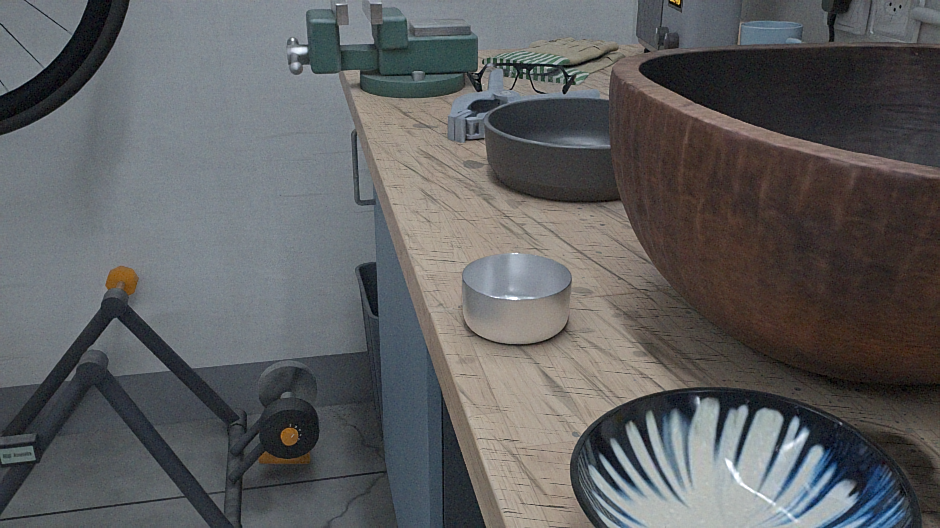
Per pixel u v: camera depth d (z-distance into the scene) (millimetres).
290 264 1972
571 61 1357
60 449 1977
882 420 515
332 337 2067
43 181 1789
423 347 1065
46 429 1549
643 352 585
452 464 1119
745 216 463
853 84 712
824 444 434
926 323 454
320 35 1179
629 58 624
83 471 1906
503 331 583
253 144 1846
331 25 1177
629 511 419
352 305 2044
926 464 476
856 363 491
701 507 432
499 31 1856
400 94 1208
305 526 1751
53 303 1896
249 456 1788
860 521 399
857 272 444
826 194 432
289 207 1918
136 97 1761
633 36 1908
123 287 1847
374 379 1932
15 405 1972
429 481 1126
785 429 447
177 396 2045
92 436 2022
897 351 473
